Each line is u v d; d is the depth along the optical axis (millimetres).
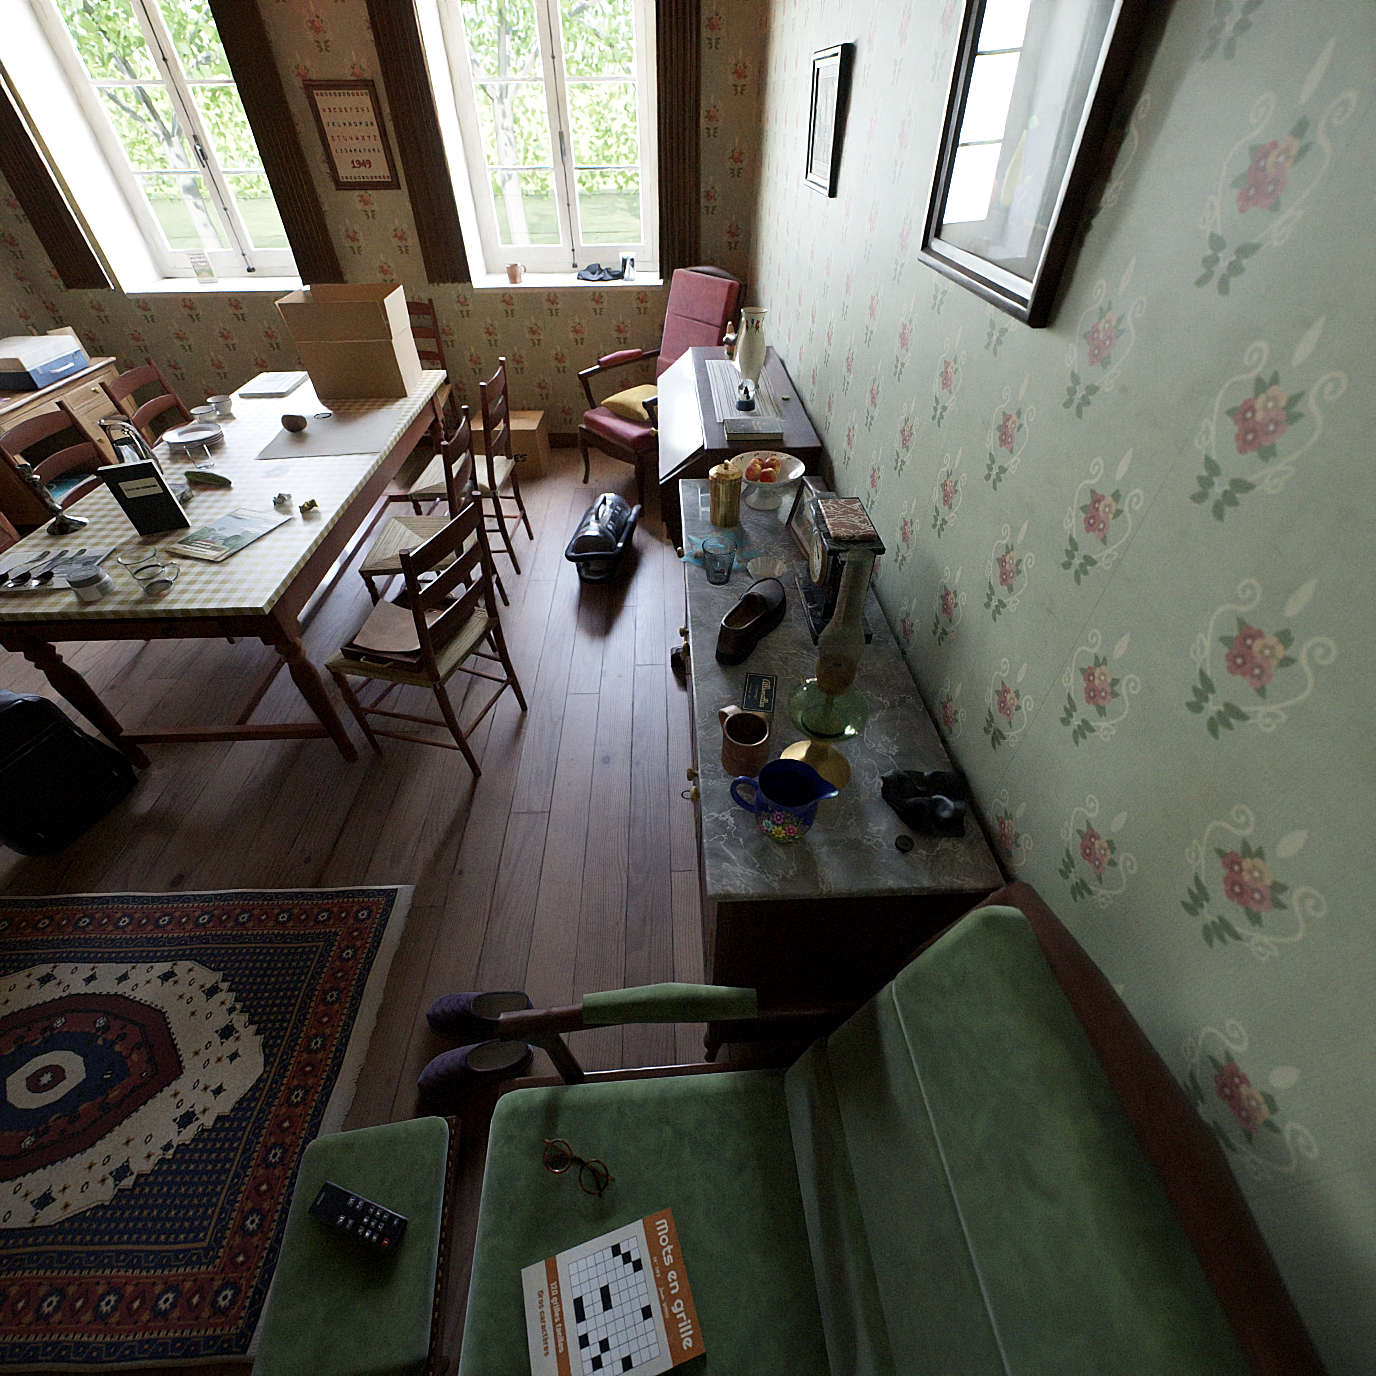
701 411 2205
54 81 3209
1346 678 486
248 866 1941
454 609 1863
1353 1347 495
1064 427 818
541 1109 1089
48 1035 1586
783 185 2559
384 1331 1036
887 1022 835
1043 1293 561
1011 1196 608
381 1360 1012
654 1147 1049
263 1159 1396
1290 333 522
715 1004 994
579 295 3687
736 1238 964
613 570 2883
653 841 1999
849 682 942
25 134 3078
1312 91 499
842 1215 849
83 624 1657
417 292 3648
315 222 3346
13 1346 1188
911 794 1060
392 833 2026
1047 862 881
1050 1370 543
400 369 2759
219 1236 1302
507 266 3639
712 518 1760
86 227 3390
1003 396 961
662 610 2908
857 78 1601
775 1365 867
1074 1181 550
